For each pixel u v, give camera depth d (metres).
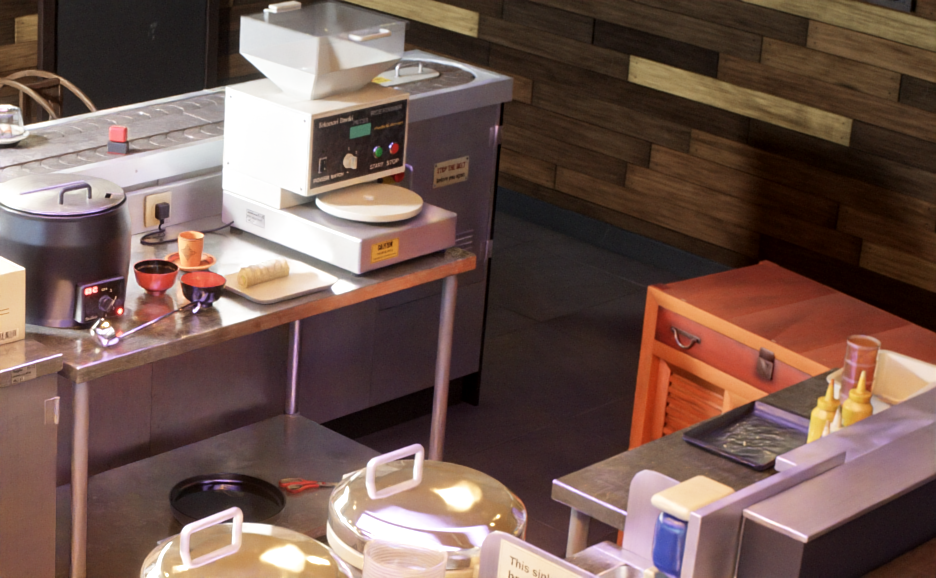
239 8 9.041
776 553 3.477
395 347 6.603
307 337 6.342
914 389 4.615
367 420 6.705
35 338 5.061
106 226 5.067
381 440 6.693
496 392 7.052
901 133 7.208
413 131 6.346
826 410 4.227
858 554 3.562
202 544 3.951
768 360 5.365
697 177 7.936
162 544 3.985
